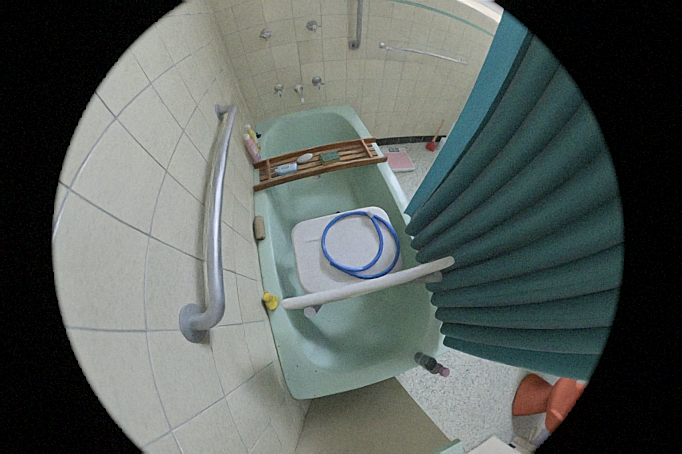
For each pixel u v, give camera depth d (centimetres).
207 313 24.9
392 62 83.6
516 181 21.2
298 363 56.8
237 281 48.7
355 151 90.4
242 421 24.2
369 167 99.0
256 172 87.8
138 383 9.6
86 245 8.1
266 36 49.8
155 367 13.5
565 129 9.3
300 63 75.9
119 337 10.0
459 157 34.3
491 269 31.2
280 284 69.6
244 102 84.5
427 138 163.8
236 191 62.2
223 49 48.0
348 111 107.7
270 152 104.7
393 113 128.4
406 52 75.9
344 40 66.2
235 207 59.1
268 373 45.9
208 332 28.9
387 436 34.6
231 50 53.9
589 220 9.5
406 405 48.5
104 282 10.1
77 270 6.4
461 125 30.7
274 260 71.9
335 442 36.7
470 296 39.2
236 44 51.8
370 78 94.9
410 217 74.2
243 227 63.2
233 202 58.0
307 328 78.7
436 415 81.8
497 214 27.3
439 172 46.3
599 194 7.0
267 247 72.8
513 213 24.4
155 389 11.5
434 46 69.4
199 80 33.9
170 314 20.6
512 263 25.3
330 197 127.5
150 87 15.8
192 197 34.0
